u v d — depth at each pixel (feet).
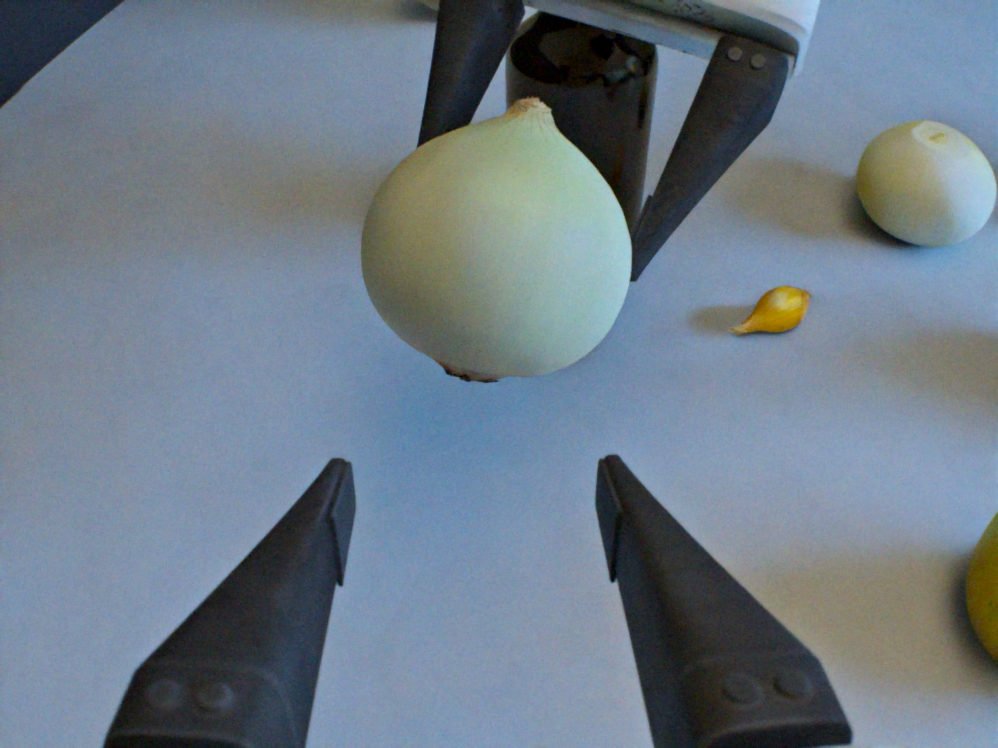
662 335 1.189
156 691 0.297
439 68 0.761
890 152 1.252
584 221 0.623
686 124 0.692
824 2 2.171
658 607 0.368
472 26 0.752
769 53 0.670
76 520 0.977
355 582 0.915
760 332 1.189
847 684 0.803
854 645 0.834
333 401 1.114
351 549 0.946
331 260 1.337
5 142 1.720
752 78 0.671
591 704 0.806
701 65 1.840
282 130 1.662
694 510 0.971
